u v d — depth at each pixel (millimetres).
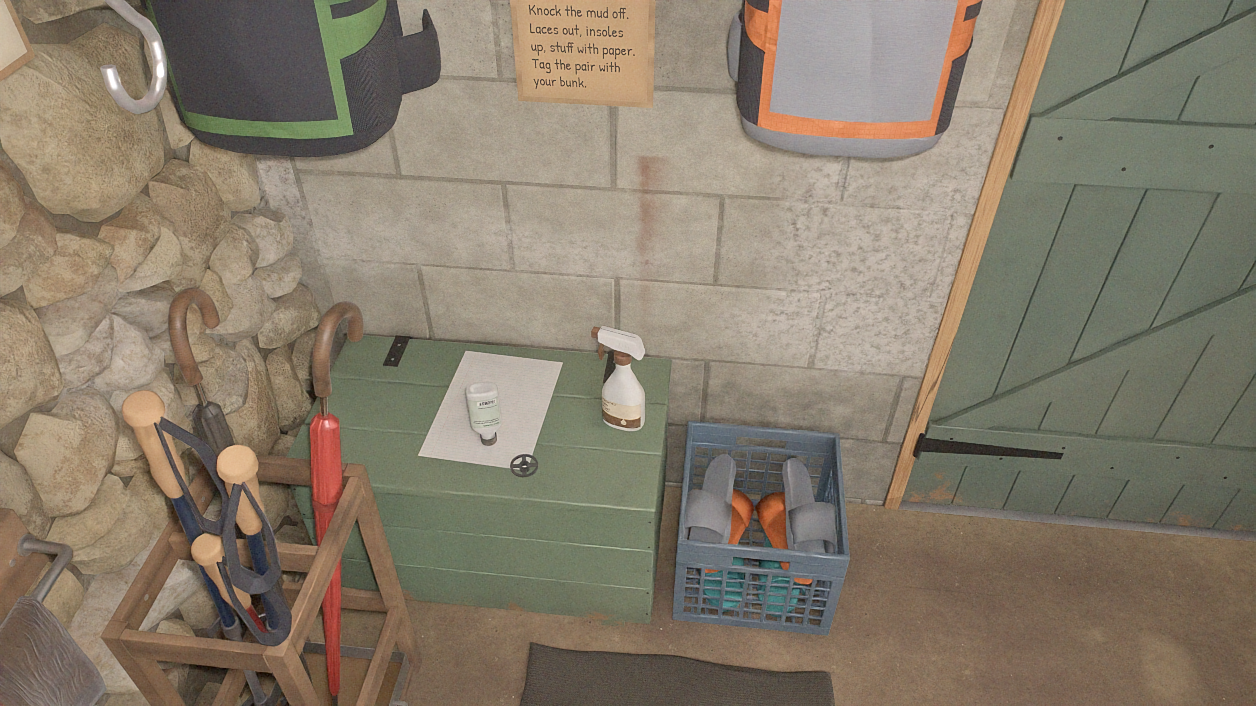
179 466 951
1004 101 1466
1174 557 2061
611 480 1651
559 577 1814
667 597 1987
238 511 930
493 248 1778
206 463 938
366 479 1471
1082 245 1638
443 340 1972
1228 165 1487
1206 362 1782
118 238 1286
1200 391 1832
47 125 1123
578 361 1887
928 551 2075
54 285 1159
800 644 1903
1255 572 2031
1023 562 2052
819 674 1845
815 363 1883
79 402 1237
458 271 1829
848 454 2057
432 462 1684
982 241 1638
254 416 1661
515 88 1545
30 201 1127
